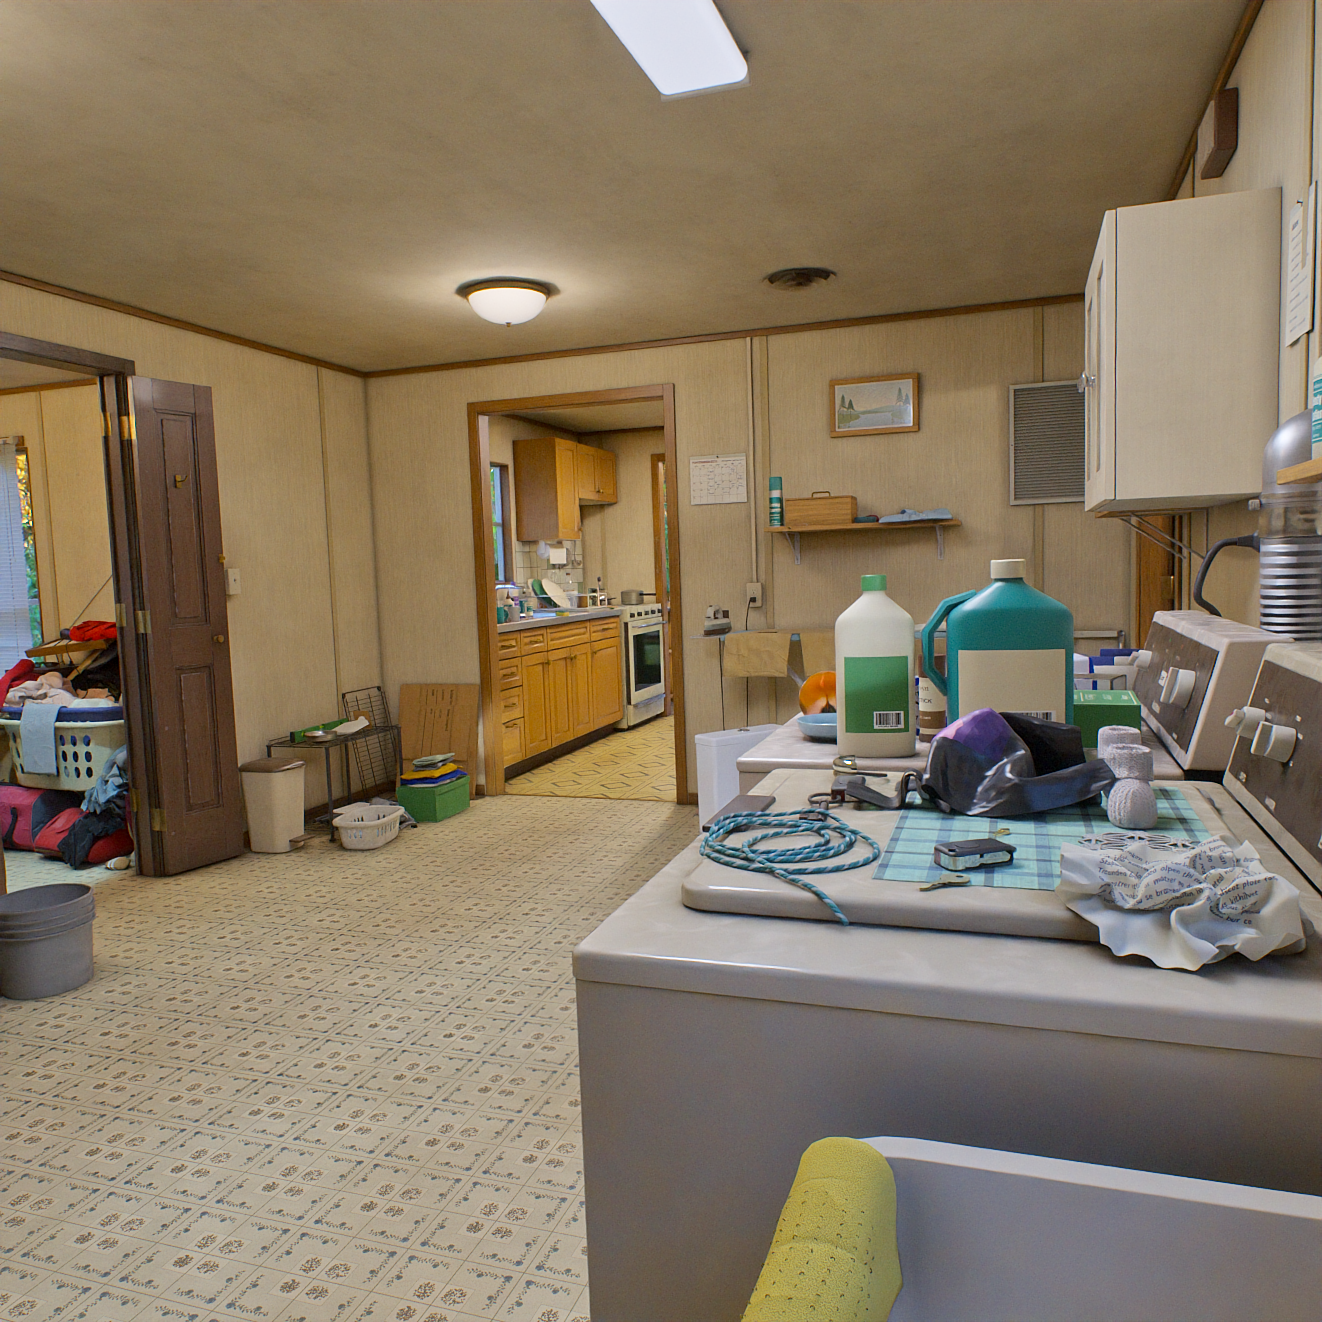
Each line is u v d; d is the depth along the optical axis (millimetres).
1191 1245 553
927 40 2209
